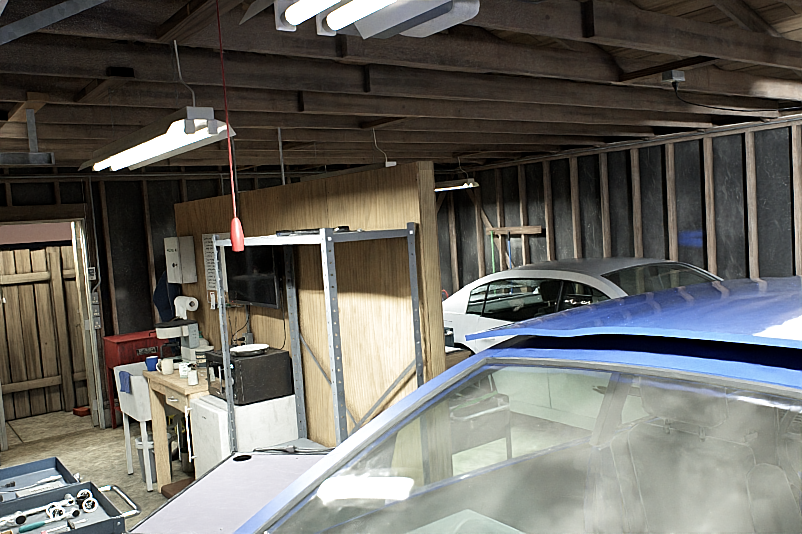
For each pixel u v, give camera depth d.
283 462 2.396
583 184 8.010
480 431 3.575
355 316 3.711
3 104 3.719
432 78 3.823
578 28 2.746
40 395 7.705
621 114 5.774
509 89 4.169
